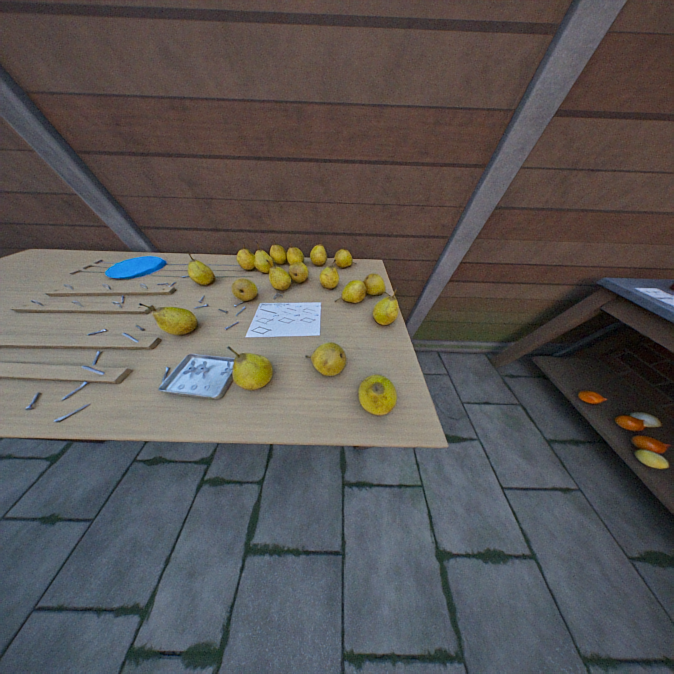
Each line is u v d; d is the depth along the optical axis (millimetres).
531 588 650
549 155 510
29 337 391
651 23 355
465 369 1309
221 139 497
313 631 582
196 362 368
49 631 570
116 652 550
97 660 540
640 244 710
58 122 477
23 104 438
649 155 506
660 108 439
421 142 494
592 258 762
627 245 714
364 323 470
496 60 391
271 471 867
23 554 675
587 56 370
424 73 406
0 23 368
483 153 509
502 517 776
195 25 366
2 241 751
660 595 646
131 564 665
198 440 274
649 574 679
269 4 347
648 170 532
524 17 353
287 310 499
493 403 1142
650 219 637
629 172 536
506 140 470
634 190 571
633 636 589
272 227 684
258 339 421
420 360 1357
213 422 292
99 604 606
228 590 632
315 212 639
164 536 715
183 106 451
